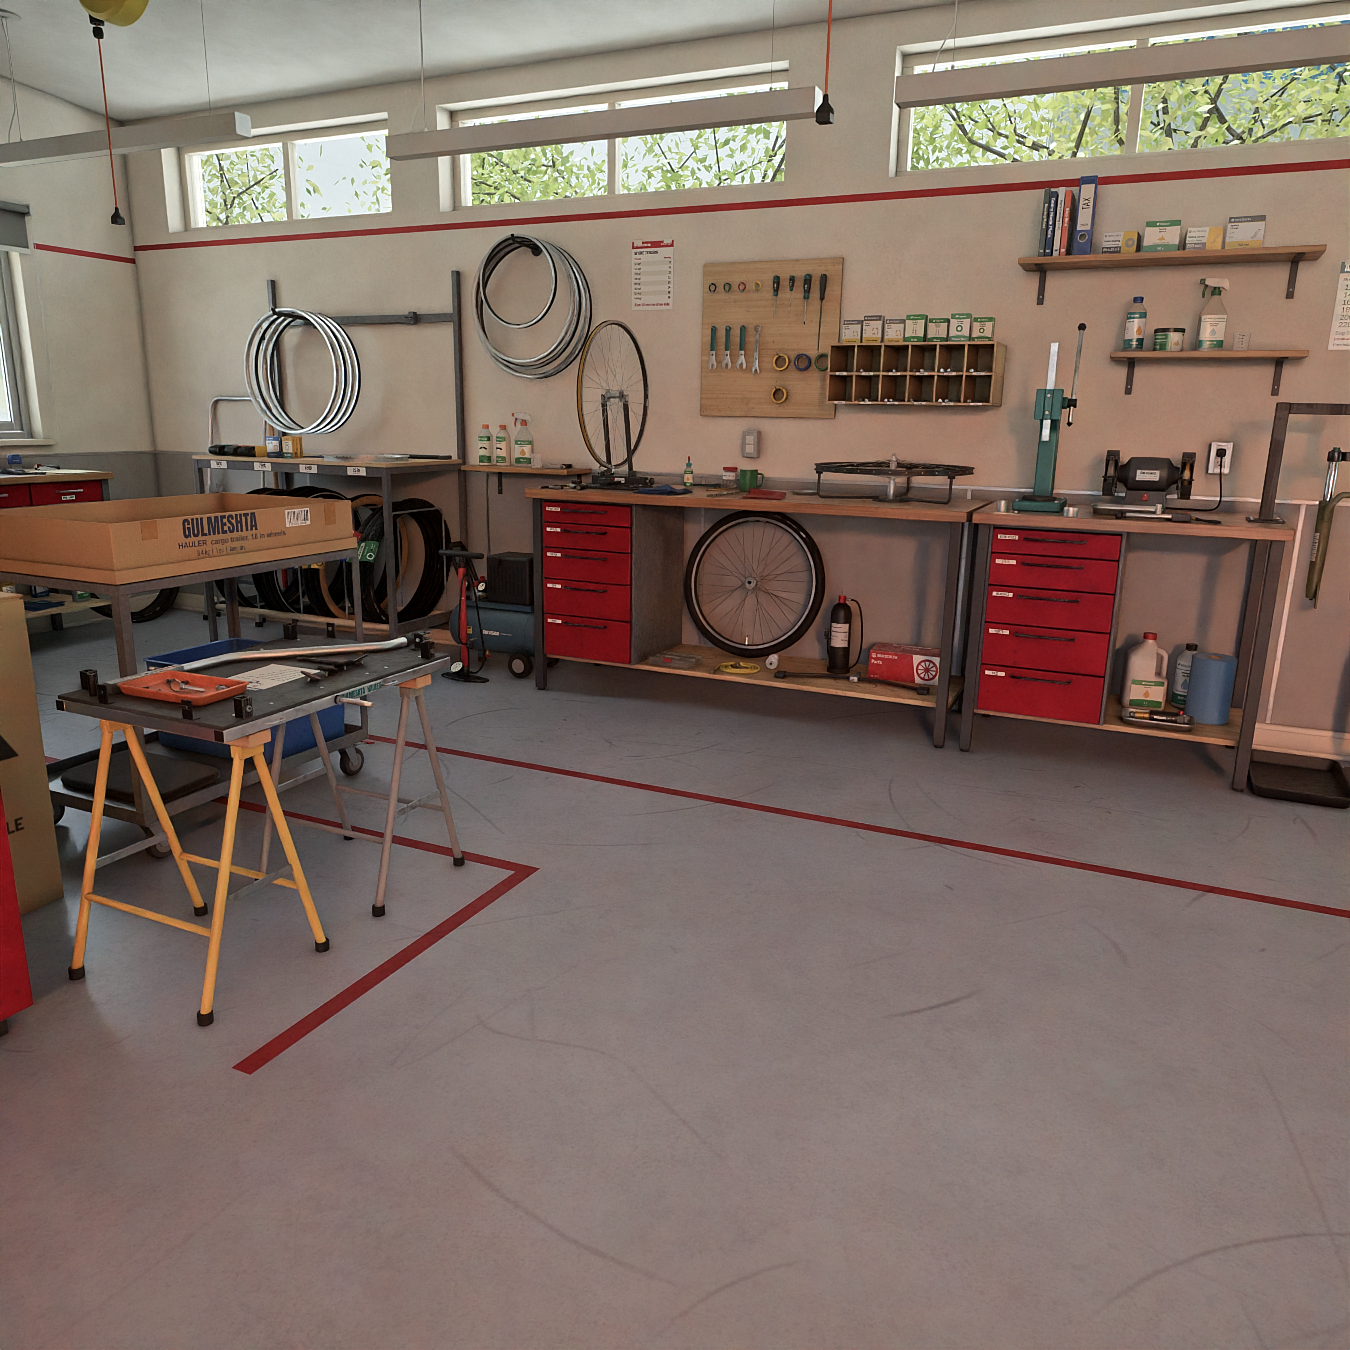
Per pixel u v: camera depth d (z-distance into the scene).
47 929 2.542
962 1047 2.129
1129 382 4.030
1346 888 2.887
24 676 2.543
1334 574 3.883
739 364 4.663
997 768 3.826
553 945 2.507
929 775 3.739
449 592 5.639
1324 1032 2.203
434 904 2.704
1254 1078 2.044
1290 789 3.653
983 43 4.079
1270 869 3.001
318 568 5.067
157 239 5.979
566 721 4.314
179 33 4.660
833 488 4.618
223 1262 1.564
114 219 3.925
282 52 4.811
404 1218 1.655
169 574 2.804
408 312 5.292
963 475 3.956
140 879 2.817
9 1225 1.627
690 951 2.490
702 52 4.451
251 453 5.233
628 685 4.898
